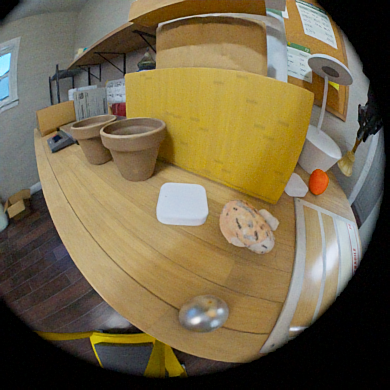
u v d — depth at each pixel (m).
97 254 0.127
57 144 0.361
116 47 0.545
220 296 0.086
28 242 0.669
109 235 0.155
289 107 0.129
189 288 0.100
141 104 0.293
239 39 0.132
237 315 0.060
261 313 0.051
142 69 0.410
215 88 0.188
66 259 0.703
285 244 0.123
